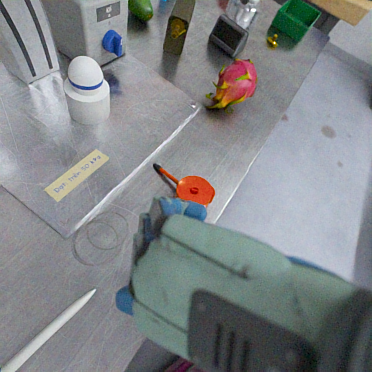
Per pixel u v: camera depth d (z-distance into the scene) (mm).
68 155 308
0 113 309
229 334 77
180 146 384
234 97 423
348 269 1402
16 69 329
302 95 2203
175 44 481
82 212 278
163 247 99
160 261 95
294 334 67
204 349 84
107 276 264
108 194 298
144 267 98
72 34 347
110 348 234
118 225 294
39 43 322
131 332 245
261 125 467
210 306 81
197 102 429
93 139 330
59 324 225
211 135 415
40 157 296
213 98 439
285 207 1494
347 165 1885
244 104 484
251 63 435
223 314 78
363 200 1738
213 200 351
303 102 2149
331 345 59
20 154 290
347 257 1443
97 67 290
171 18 439
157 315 98
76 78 282
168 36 469
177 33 423
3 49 310
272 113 496
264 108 496
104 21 345
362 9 842
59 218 267
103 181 304
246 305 76
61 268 255
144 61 461
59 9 329
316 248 1410
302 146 1836
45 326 228
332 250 1436
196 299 84
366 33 2549
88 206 283
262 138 449
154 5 576
